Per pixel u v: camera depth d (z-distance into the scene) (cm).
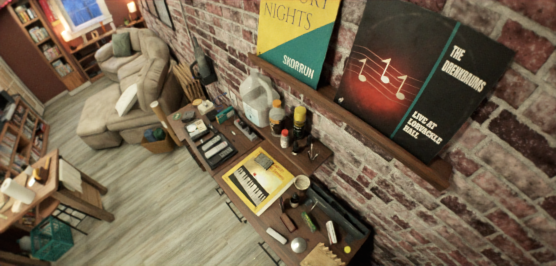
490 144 31.6
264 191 104.1
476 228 42.5
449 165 41.7
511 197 31.0
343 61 53.2
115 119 180.5
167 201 170.8
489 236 40.0
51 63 231.5
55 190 92.2
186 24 135.0
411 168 42.8
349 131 67.1
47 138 211.3
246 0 67.7
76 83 283.5
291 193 104.3
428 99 35.9
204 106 158.8
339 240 87.5
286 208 98.6
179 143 211.8
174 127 157.4
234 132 135.8
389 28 35.9
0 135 117.5
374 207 80.7
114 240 138.5
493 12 21.0
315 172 106.0
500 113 27.9
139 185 179.3
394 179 61.7
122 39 266.6
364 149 66.2
